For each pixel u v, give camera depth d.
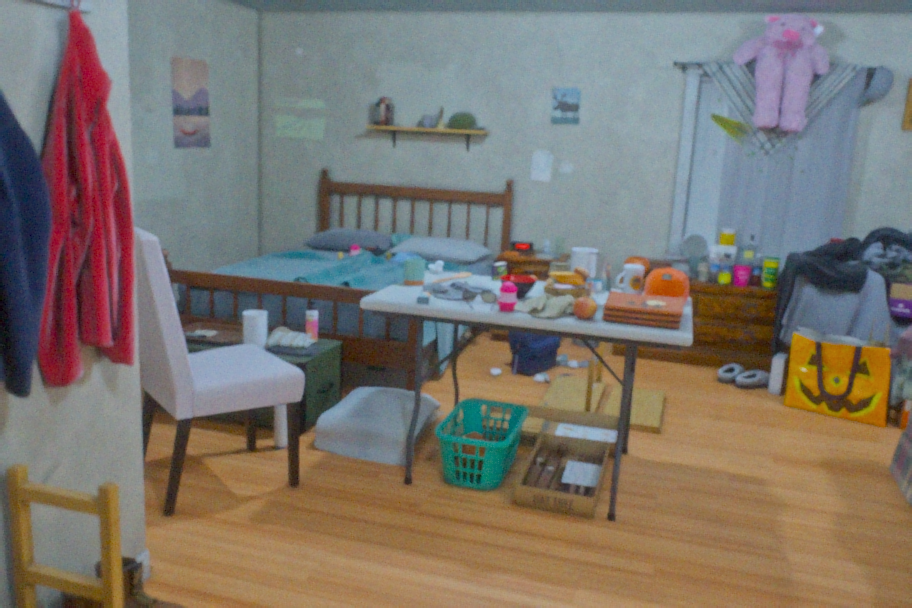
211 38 5.412
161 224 5.103
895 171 4.931
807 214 5.036
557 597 2.358
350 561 2.499
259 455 3.278
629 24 5.218
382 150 5.879
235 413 3.588
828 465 3.484
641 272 3.273
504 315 2.802
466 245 5.351
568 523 2.825
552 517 2.864
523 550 2.621
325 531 2.679
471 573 2.465
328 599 2.289
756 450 3.617
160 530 2.630
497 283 3.405
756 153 5.030
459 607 2.282
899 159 4.913
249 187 6.093
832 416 4.152
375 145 5.888
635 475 3.271
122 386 2.167
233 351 3.052
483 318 2.821
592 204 5.508
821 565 2.623
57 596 2.010
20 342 1.641
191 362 2.898
